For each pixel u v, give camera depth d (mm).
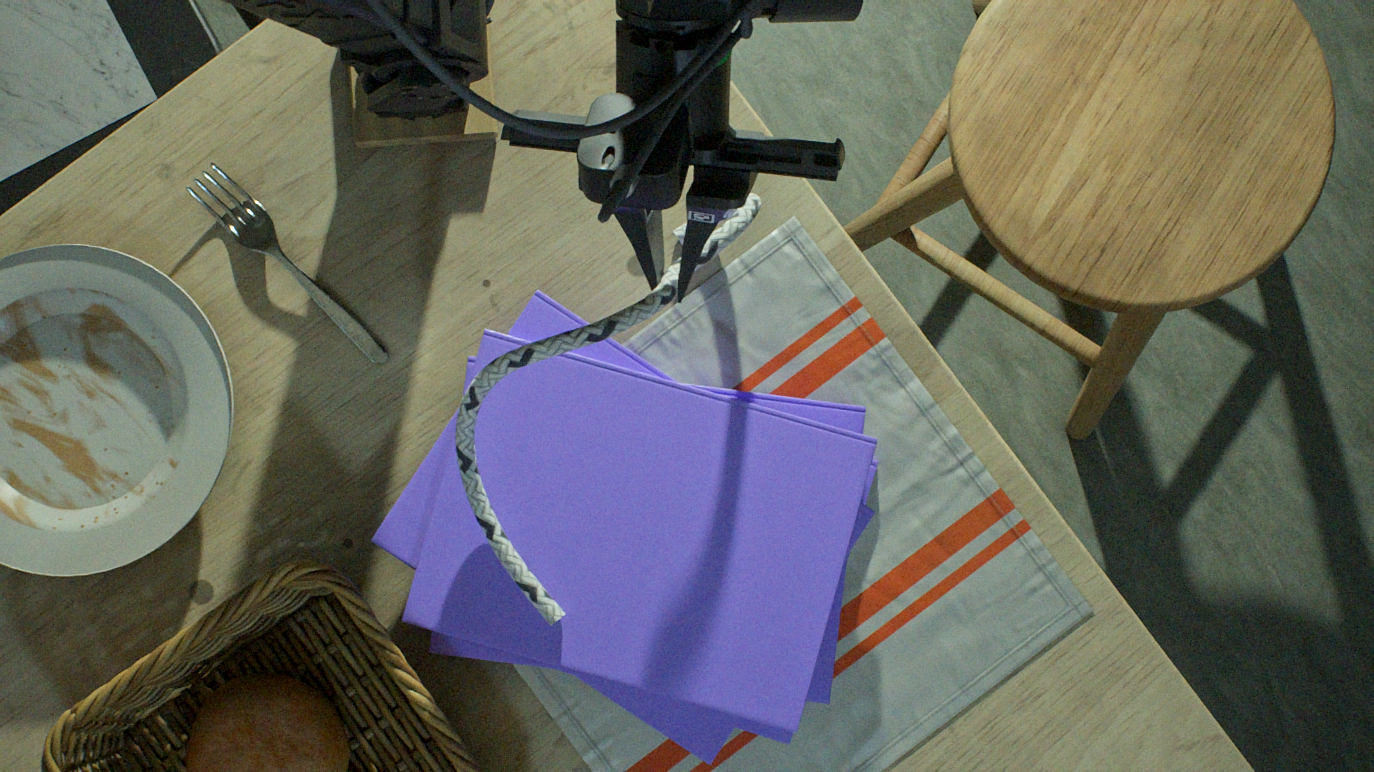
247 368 1045
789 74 1808
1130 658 1039
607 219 773
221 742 980
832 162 898
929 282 1801
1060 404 1796
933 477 1042
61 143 1346
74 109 1347
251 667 1033
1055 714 1038
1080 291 1349
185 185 1049
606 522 1004
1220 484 1793
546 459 1005
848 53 1809
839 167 892
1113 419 1795
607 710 1037
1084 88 1358
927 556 1041
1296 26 1357
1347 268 1801
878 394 1044
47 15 1350
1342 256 1802
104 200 1049
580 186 902
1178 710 1038
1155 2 1359
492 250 1048
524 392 1007
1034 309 1608
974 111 1354
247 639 1029
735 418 1006
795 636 1002
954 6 1811
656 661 1001
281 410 1044
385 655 960
